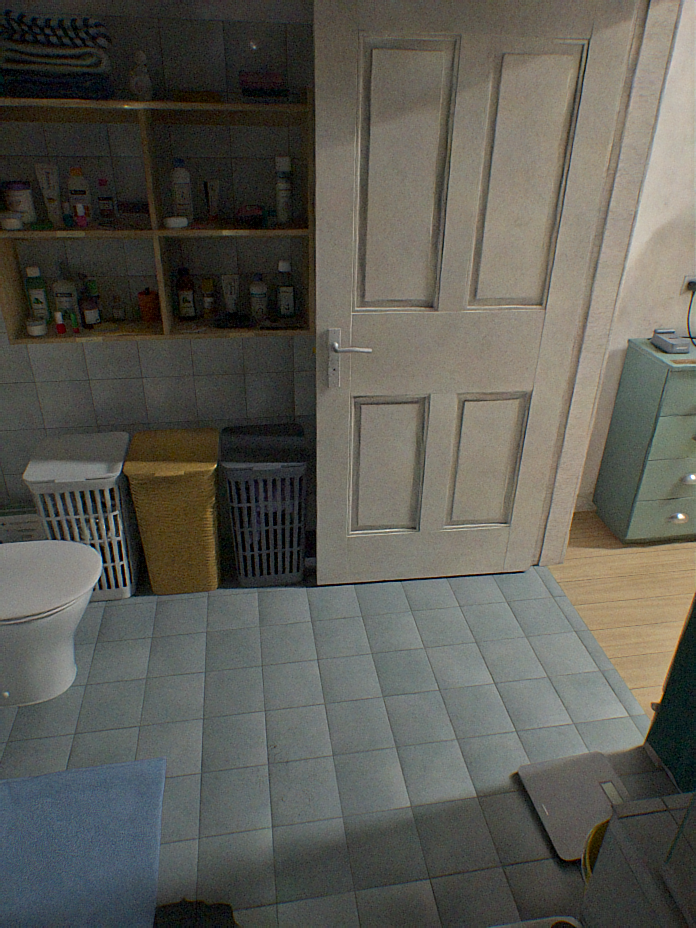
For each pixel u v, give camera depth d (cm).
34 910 163.0
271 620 256.1
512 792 194.9
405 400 239.4
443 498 260.6
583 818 185.6
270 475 246.5
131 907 163.5
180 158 226.1
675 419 271.0
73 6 202.0
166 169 226.9
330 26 180.5
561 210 213.2
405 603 266.4
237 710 218.4
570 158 205.5
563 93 196.8
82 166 222.3
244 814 187.0
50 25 187.6
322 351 224.8
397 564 273.4
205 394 268.2
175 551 257.3
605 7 187.0
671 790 196.5
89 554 216.2
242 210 227.0
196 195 232.4
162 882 170.4
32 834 179.5
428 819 186.9
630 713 220.9
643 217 263.4
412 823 185.8
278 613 259.6
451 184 204.4
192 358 260.3
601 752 207.4
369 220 206.9
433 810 189.3
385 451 247.6
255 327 240.4
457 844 180.8
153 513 247.0
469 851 179.2
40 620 196.9
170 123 219.6
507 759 204.5
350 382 231.7
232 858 176.2
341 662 237.9
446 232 211.2
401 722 215.7
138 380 260.8
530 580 280.9
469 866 175.7
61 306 234.5
